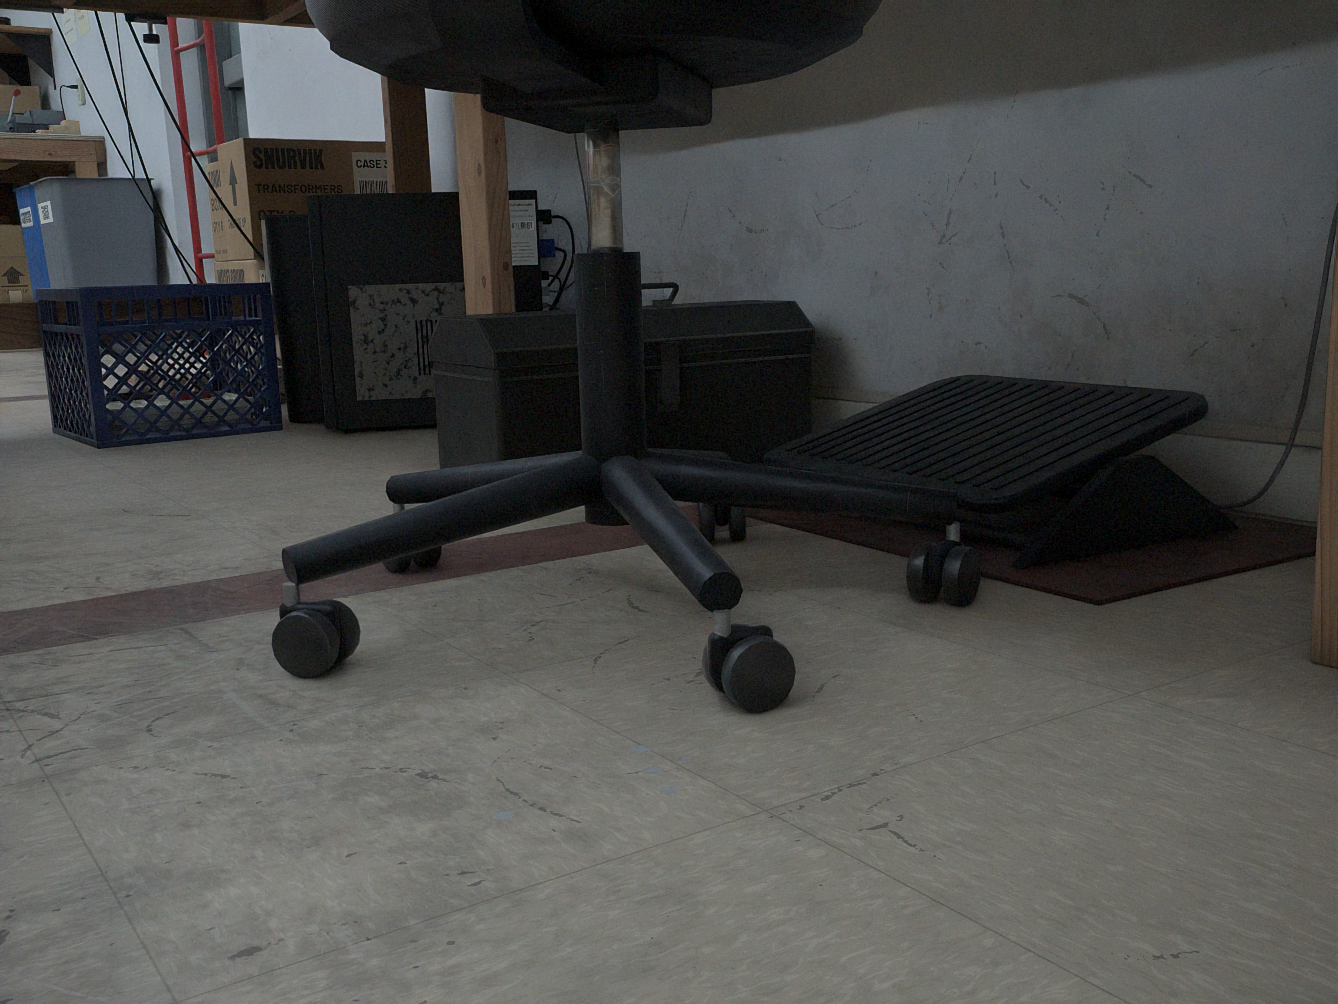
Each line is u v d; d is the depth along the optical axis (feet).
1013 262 5.526
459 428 5.825
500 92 3.263
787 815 2.300
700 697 2.932
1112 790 2.366
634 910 1.983
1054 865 2.087
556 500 3.520
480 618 3.652
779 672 2.812
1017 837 2.188
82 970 1.875
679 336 5.876
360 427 7.902
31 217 17.553
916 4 5.799
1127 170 5.018
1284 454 4.444
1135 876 2.044
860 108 6.167
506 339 5.480
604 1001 1.744
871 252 6.225
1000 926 1.905
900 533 4.499
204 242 16.743
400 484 4.198
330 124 11.766
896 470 4.459
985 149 5.576
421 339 7.866
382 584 4.085
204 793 2.489
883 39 5.989
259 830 2.315
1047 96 5.281
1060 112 5.239
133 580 4.255
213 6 8.789
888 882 2.046
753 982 1.778
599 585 3.980
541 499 3.490
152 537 4.945
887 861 2.116
